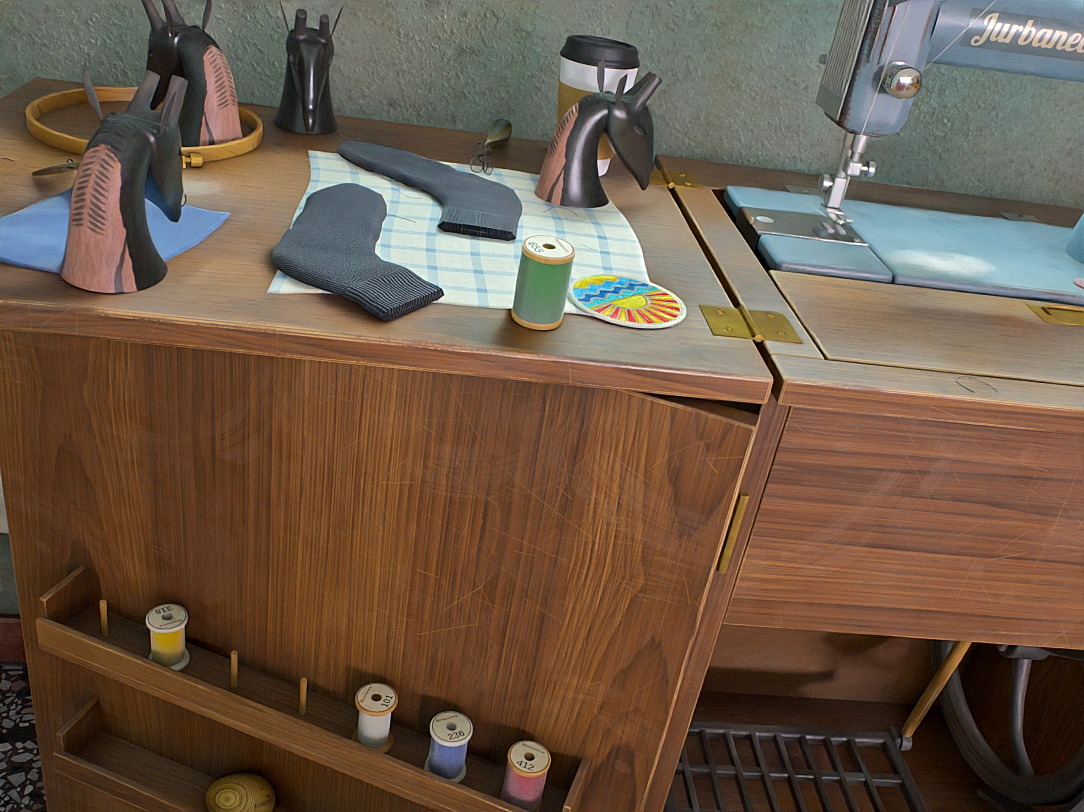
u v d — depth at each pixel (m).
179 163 0.582
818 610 0.697
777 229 0.794
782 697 1.329
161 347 0.697
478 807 0.712
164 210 0.603
